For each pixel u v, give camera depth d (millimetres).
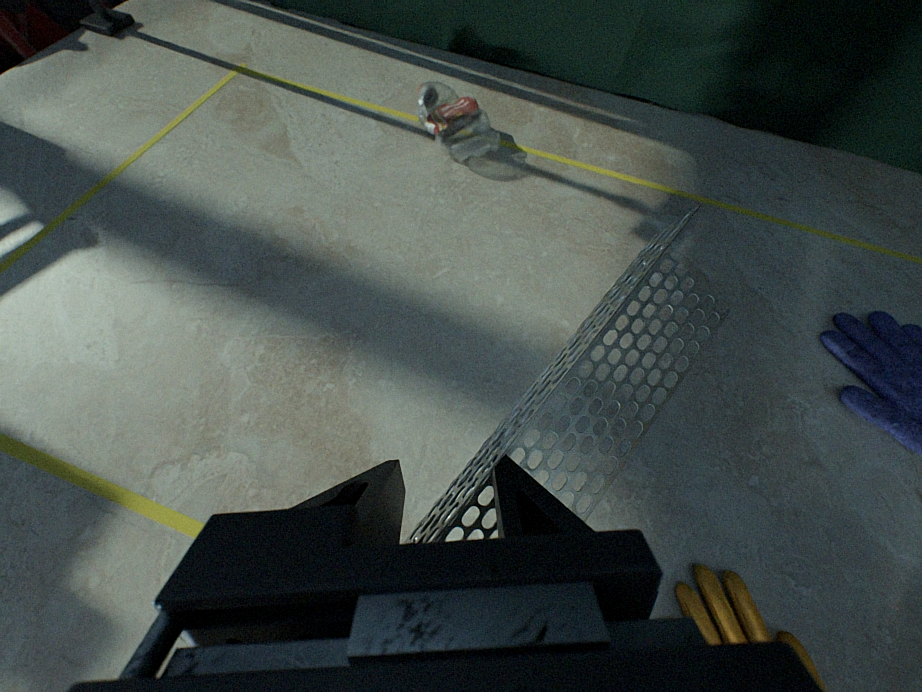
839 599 307
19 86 546
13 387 347
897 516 339
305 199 476
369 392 365
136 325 383
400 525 111
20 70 563
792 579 312
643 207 504
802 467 355
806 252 483
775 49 510
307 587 58
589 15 547
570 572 57
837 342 409
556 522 91
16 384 349
